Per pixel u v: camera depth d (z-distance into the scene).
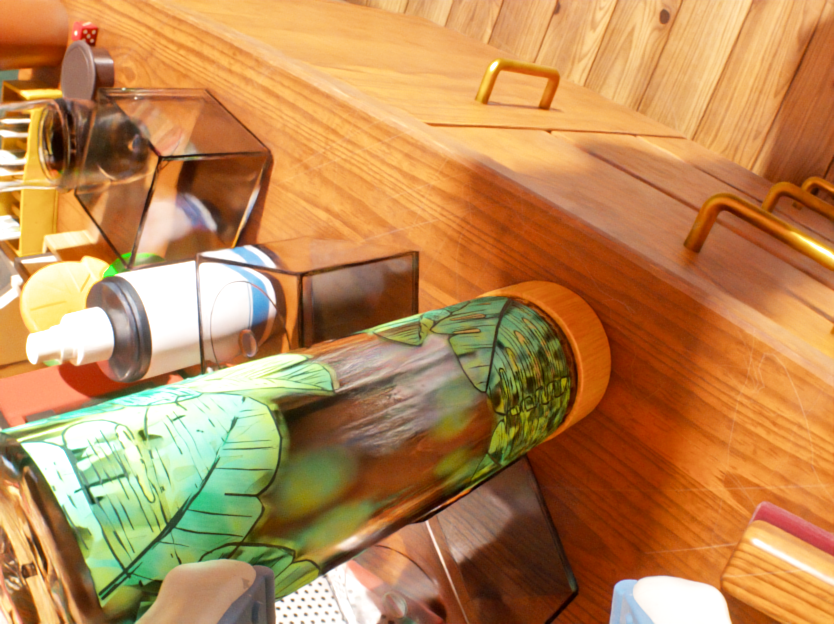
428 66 0.608
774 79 0.857
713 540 0.278
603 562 0.315
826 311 0.352
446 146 0.334
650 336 0.283
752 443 0.261
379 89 0.458
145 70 0.483
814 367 0.242
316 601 0.377
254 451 0.163
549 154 0.446
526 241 0.314
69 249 0.546
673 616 0.072
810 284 0.391
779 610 0.233
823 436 0.242
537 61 1.080
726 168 0.683
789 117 0.854
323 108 0.378
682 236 0.379
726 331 0.262
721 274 0.341
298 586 0.177
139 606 0.133
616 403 0.298
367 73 0.495
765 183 0.699
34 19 0.526
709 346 0.268
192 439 0.157
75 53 0.505
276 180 0.412
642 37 0.964
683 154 0.656
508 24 1.099
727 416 0.267
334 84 0.377
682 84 0.941
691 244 0.359
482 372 0.230
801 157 0.854
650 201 0.426
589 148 0.511
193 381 0.181
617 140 0.587
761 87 0.870
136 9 0.480
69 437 0.144
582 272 0.299
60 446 0.141
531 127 0.513
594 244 0.293
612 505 0.307
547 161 0.426
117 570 0.130
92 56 0.492
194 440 0.157
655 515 0.294
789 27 0.828
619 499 0.304
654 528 0.295
